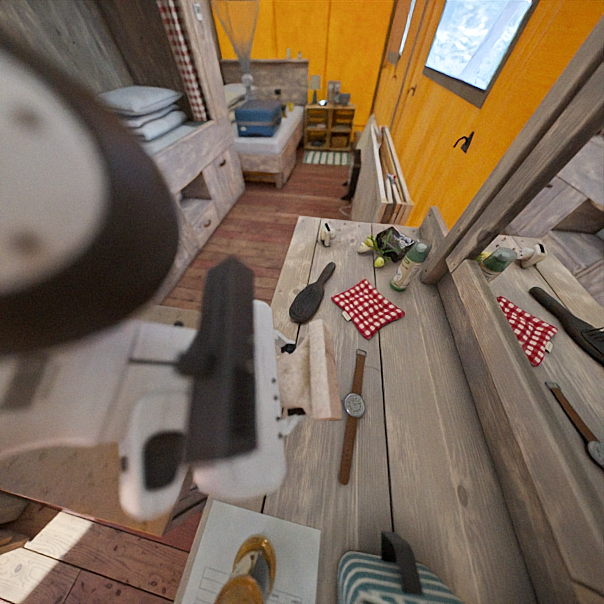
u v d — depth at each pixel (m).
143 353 0.138
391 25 2.749
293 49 3.082
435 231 0.605
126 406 0.126
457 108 0.818
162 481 0.121
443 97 0.953
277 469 0.182
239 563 0.239
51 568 0.793
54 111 0.052
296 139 3.099
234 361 0.109
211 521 0.291
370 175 1.312
